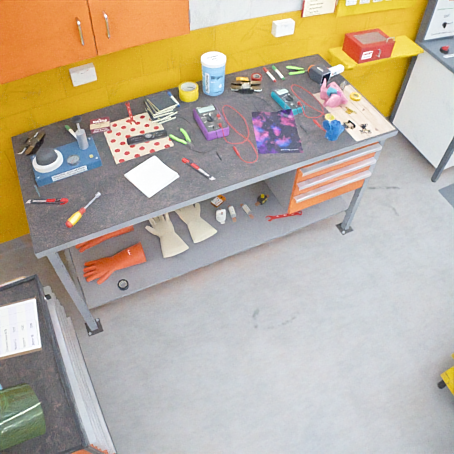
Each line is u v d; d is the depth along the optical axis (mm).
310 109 2177
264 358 2320
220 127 1993
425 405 2152
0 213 2413
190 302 2512
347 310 2496
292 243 2770
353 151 2136
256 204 2706
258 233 2577
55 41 1509
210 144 2004
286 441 2054
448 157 2897
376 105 3225
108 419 2098
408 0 2472
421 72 2835
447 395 2180
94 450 1419
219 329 2417
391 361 2307
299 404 2169
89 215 1749
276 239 2786
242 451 2023
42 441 1321
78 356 1902
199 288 2568
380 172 3162
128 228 2500
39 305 1624
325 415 2133
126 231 2509
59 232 1696
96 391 2183
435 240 2804
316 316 2472
